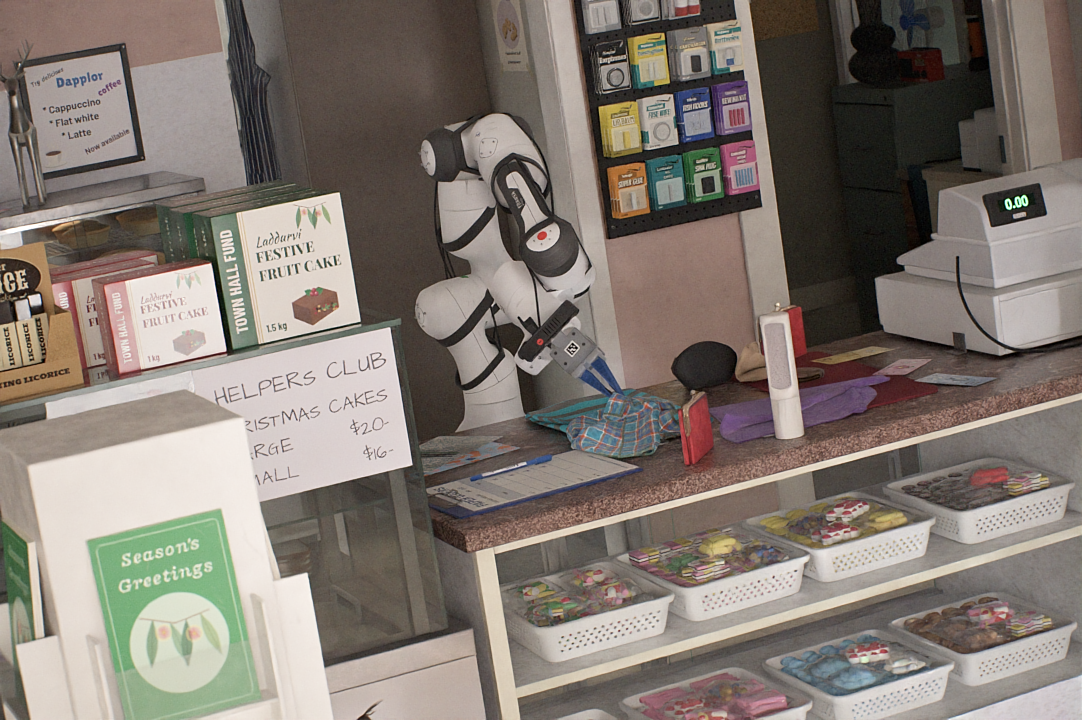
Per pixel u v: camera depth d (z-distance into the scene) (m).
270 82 7.290
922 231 8.163
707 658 4.731
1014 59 6.820
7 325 3.565
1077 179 4.561
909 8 9.149
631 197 6.320
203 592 2.205
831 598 4.139
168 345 3.609
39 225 5.310
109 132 5.839
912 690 4.285
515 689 3.897
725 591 4.122
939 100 8.861
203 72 5.921
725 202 6.494
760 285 6.568
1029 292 4.449
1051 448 4.454
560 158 6.365
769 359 4.080
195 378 3.607
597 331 6.398
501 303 4.400
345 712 3.748
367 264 7.226
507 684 3.890
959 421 4.142
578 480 4.010
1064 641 4.410
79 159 5.818
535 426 4.477
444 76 7.252
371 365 3.712
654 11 6.295
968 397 4.188
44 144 5.781
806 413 4.241
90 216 5.352
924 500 4.391
